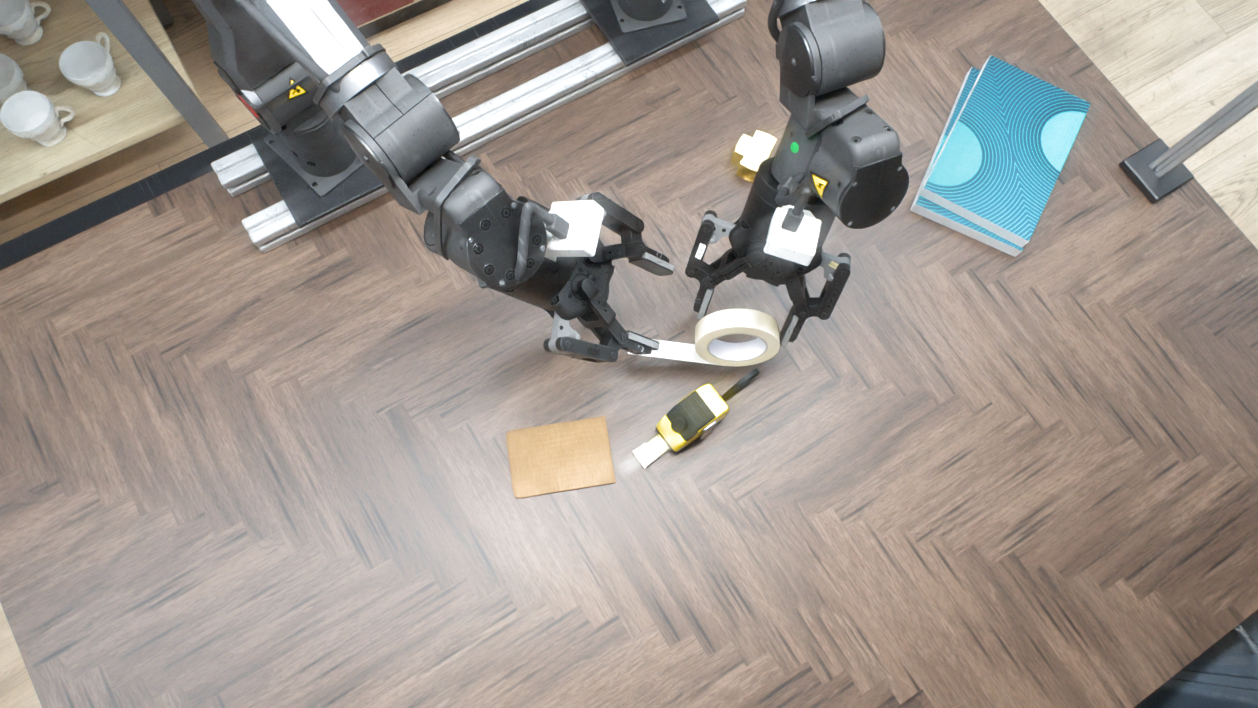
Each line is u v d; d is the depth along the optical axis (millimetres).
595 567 779
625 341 674
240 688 732
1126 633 787
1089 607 792
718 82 946
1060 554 806
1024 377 859
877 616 779
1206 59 2054
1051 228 913
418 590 764
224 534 770
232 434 798
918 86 959
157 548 763
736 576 783
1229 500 831
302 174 839
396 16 1932
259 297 840
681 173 908
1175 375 868
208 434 796
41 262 839
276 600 755
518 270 531
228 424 800
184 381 810
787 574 786
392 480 793
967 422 841
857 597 783
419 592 764
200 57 1903
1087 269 900
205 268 846
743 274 876
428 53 940
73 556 757
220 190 873
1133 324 883
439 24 1964
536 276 599
